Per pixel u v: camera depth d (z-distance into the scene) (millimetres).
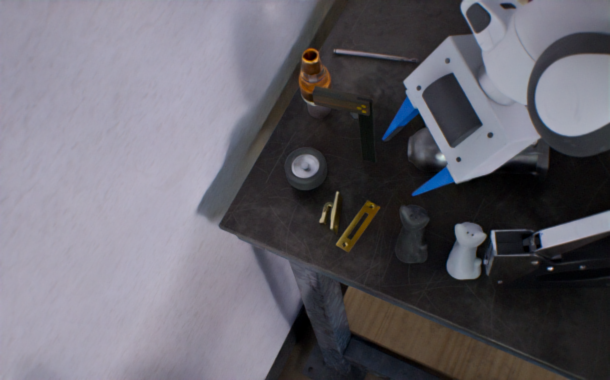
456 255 923
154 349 1117
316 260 996
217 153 1071
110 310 951
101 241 872
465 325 929
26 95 674
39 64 675
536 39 691
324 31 1289
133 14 774
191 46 900
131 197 897
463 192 1014
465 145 789
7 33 629
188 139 976
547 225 976
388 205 1020
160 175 942
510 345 911
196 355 1285
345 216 1020
